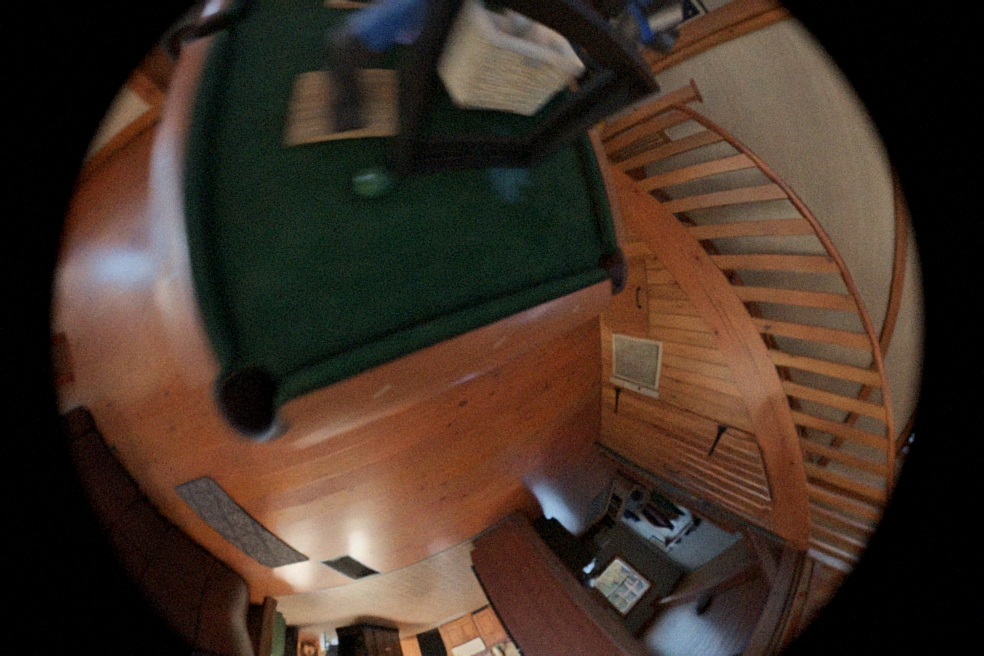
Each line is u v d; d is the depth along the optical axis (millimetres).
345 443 969
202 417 497
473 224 391
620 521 3472
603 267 688
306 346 281
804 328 368
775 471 459
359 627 925
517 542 1491
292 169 213
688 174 733
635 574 2211
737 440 782
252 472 659
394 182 307
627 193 1153
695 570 1353
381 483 1093
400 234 331
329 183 254
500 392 1424
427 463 1235
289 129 185
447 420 1263
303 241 254
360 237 300
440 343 352
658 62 657
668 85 781
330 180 253
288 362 266
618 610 1584
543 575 1099
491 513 1621
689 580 1249
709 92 540
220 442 555
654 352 1415
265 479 703
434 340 346
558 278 515
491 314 391
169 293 105
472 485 1446
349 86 173
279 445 768
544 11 63
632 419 1758
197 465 428
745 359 738
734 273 1114
